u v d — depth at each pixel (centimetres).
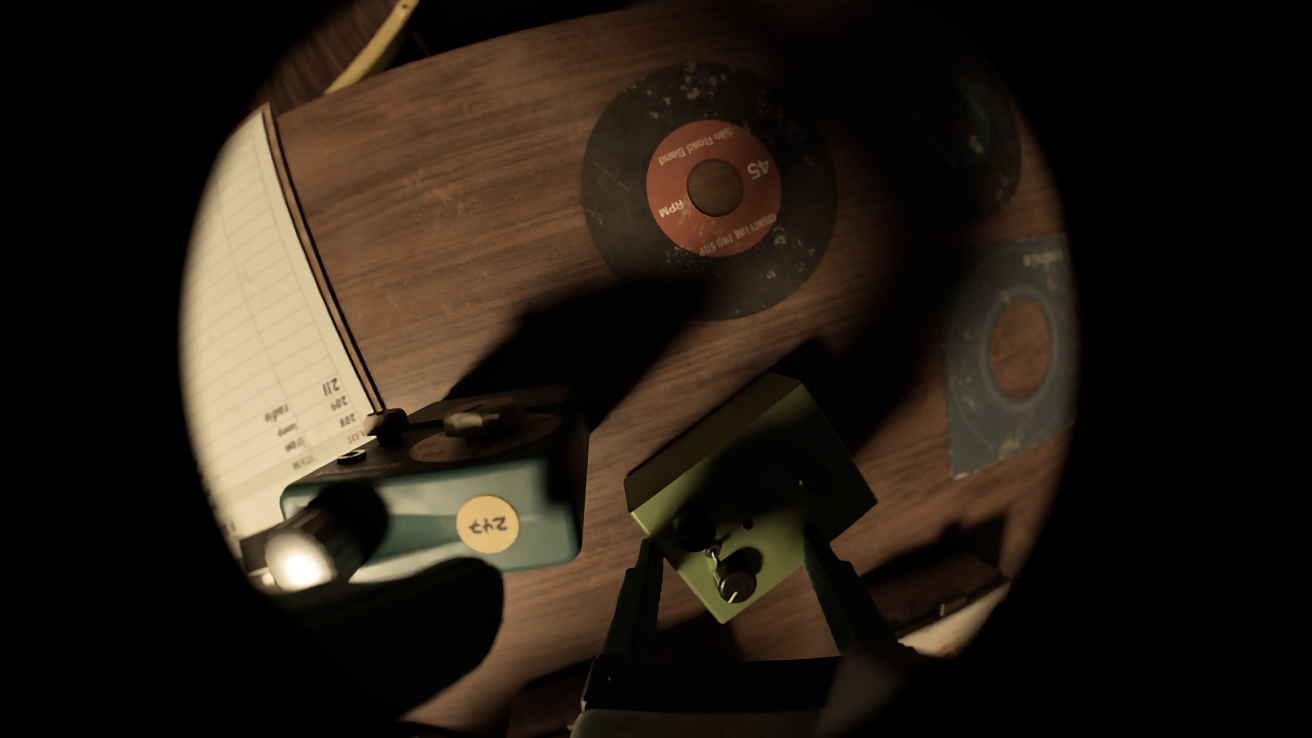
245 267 22.7
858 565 27.9
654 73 24.8
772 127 25.6
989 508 28.9
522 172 24.5
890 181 26.8
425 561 11.5
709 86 25.1
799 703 10.0
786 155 25.8
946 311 27.5
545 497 11.7
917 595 25.1
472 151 24.2
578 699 23.3
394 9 31.1
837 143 26.3
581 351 25.4
